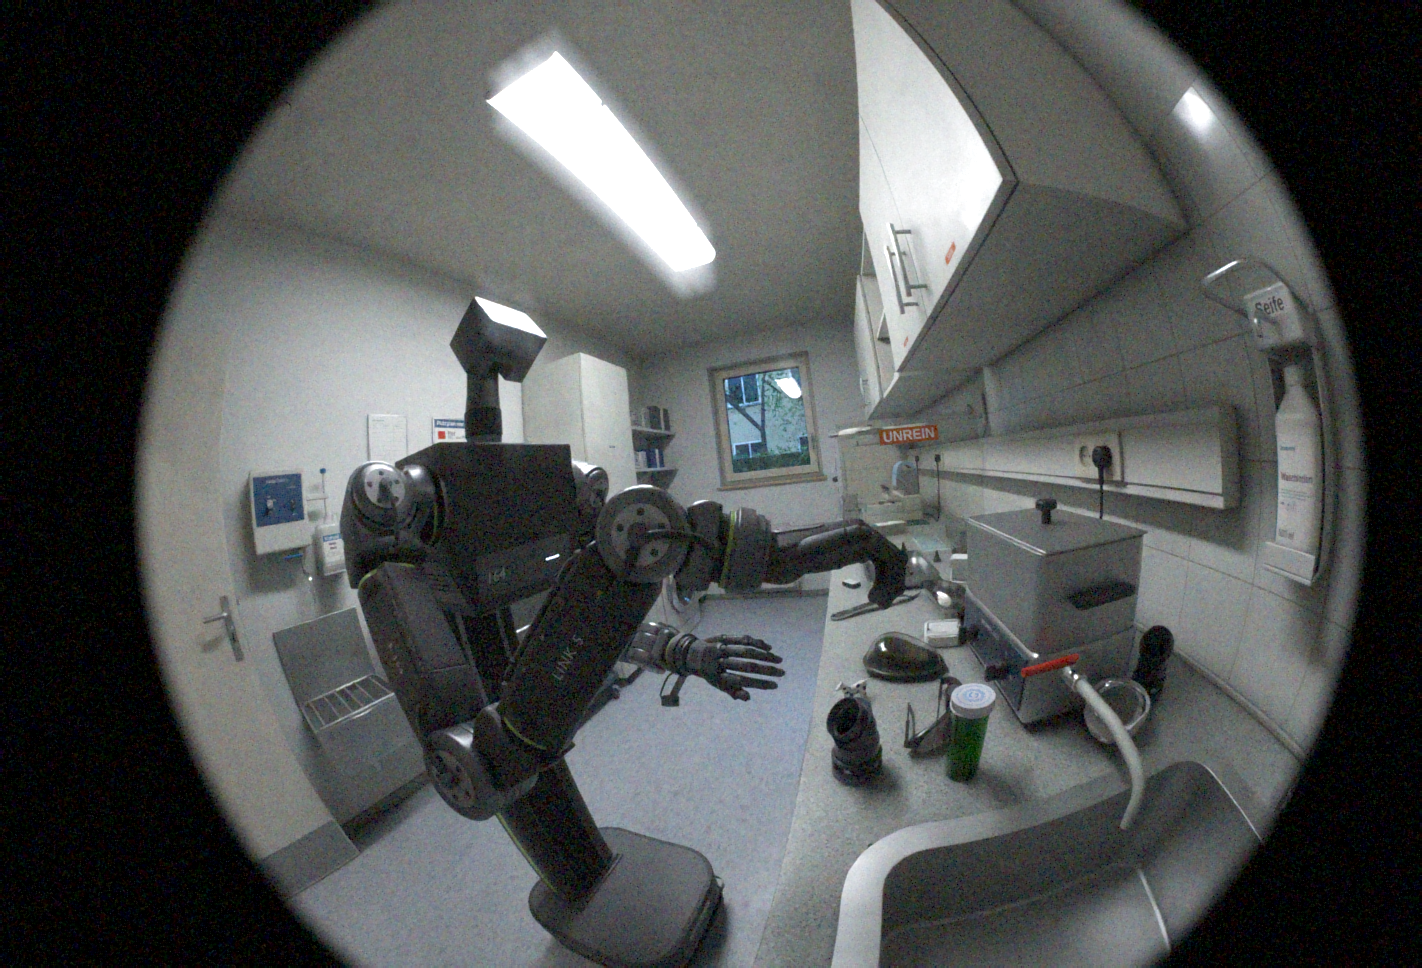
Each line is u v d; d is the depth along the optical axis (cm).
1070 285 43.7
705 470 377.9
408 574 28.9
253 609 45.7
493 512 44.9
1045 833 18.9
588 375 211.9
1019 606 36.9
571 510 61.0
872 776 33.1
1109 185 19.5
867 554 32.1
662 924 49.4
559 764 65.5
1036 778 25.1
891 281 92.3
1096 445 49.2
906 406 201.4
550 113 69.5
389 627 24.7
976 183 29.2
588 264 187.4
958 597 77.9
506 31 31.2
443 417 156.6
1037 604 32.7
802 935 15.6
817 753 39.7
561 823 59.2
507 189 105.7
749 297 273.0
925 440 117.7
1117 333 42.1
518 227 134.1
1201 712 17.3
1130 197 18.7
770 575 27.0
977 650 50.0
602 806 115.6
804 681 210.5
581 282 206.0
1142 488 38.2
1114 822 16.4
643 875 65.5
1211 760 10.3
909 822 25.9
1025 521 46.0
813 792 33.1
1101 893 12.1
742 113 95.0
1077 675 27.0
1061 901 15.1
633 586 25.5
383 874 39.1
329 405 90.2
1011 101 20.8
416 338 135.6
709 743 160.6
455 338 44.6
